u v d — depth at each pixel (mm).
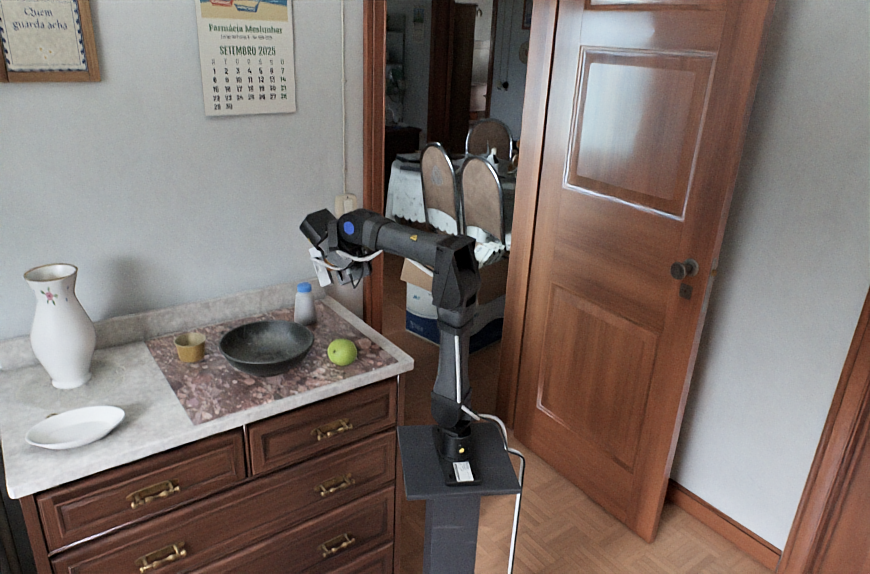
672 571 2081
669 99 1811
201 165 1574
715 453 2205
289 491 1477
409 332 3617
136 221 1527
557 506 2344
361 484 1611
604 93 1999
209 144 1569
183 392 1372
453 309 1162
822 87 1713
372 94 1770
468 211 3619
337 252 1263
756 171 1903
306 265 1847
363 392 1515
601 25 1956
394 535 1762
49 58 1306
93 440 1192
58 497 1157
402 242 1180
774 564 2086
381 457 1621
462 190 3607
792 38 1751
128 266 1550
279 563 1533
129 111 1439
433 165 3772
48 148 1370
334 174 1802
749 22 1580
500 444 1348
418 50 7423
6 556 1535
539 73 2265
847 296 1761
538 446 2592
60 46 1310
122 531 1270
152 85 1449
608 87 1981
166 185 1540
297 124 1687
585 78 2056
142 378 1424
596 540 2195
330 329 1682
